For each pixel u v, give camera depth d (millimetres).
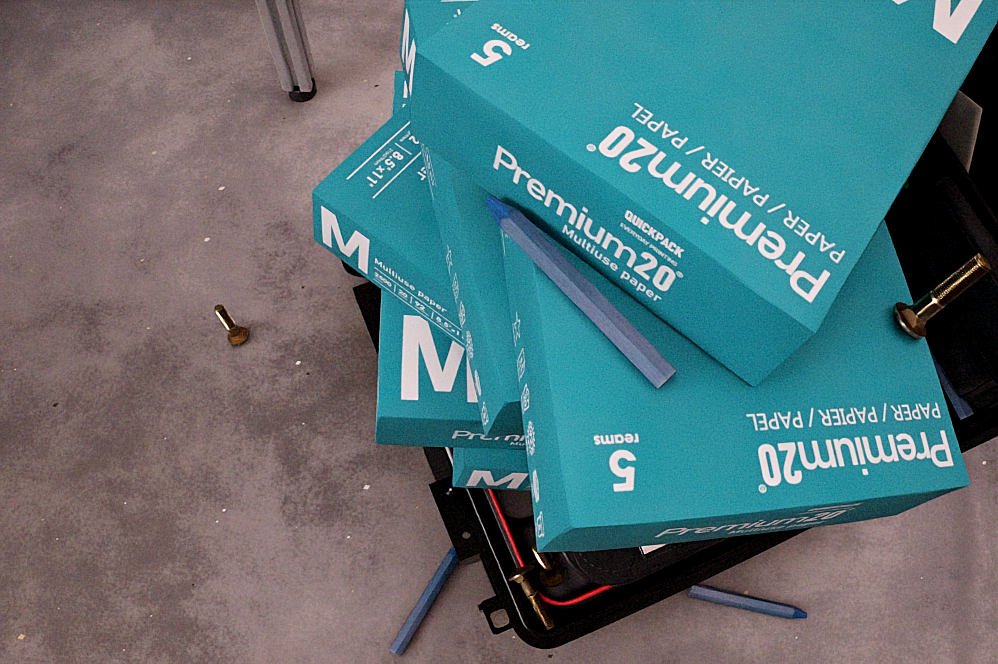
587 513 334
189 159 921
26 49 981
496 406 431
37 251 869
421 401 533
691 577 680
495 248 452
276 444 799
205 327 842
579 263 386
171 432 798
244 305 854
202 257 873
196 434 798
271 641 727
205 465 787
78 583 736
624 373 366
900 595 763
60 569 740
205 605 736
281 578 750
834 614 755
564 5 376
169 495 774
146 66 972
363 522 774
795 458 363
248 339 839
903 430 381
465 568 761
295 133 939
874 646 744
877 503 381
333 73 974
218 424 804
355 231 521
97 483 774
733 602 747
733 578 766
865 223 344
